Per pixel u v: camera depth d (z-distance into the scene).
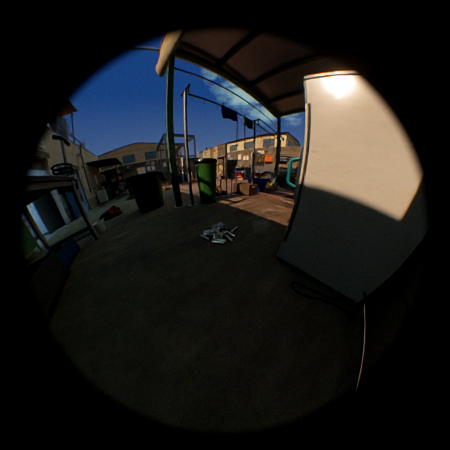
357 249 0.201
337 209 0.236
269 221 0.925
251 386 0.101
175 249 0.604
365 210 0.158
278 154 2.515
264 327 0.251
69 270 0.292
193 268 0.484
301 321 0.241
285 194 2.254
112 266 0.433
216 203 1.438
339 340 0.132
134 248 0.596
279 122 1.935
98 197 3.569
